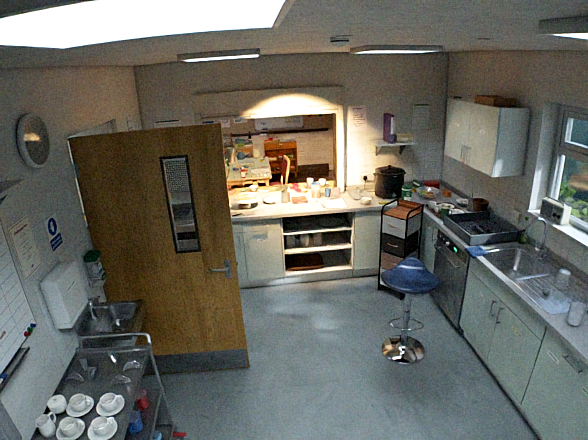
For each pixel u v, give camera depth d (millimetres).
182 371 3170
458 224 3600
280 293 4307
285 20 1178
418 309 3892
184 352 3098
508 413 2582
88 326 2390
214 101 3980
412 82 4303
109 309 2616
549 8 814
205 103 3976
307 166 9044
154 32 870
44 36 661
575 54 2384
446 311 3622
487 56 3481
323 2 862
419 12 1035
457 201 4103
